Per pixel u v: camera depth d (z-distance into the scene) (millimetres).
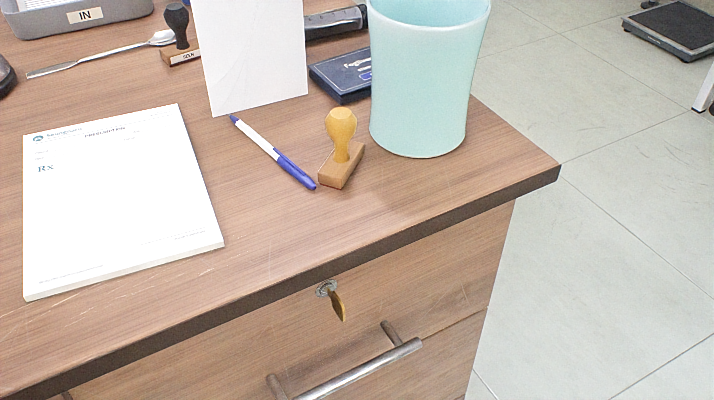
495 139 586
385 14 545
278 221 501
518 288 1396
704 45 2144
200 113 617
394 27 476
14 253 474
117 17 756
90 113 616
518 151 572
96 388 460
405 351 590
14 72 653
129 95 641
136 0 752
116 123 590
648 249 1489
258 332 521
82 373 408
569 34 2315
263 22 569
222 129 597
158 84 657
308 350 580
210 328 448
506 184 538
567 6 2496
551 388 1208
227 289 448
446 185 536
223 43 564
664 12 2336
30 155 552
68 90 648
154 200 508
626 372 1236
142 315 430
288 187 533
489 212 593
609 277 1422
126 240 474
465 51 492
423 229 510
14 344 412
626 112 1928
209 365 515
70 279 444
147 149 560
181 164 544
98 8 736
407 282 596
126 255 462
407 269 581
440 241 580
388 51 498
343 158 533
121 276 457
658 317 1337
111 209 500
